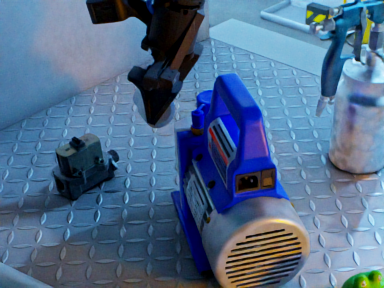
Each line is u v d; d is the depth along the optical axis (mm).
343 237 803
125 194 878
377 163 897
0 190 889
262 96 1091
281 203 653
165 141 982
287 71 1164
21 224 831
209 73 1161
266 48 1243
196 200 707
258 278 681
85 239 806
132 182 900
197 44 746
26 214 847
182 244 796
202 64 1190
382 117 836
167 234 811
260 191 644
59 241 803
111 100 1086
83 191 878
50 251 789
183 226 803
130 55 1158
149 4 632
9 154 960
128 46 1144
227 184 647
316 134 994
